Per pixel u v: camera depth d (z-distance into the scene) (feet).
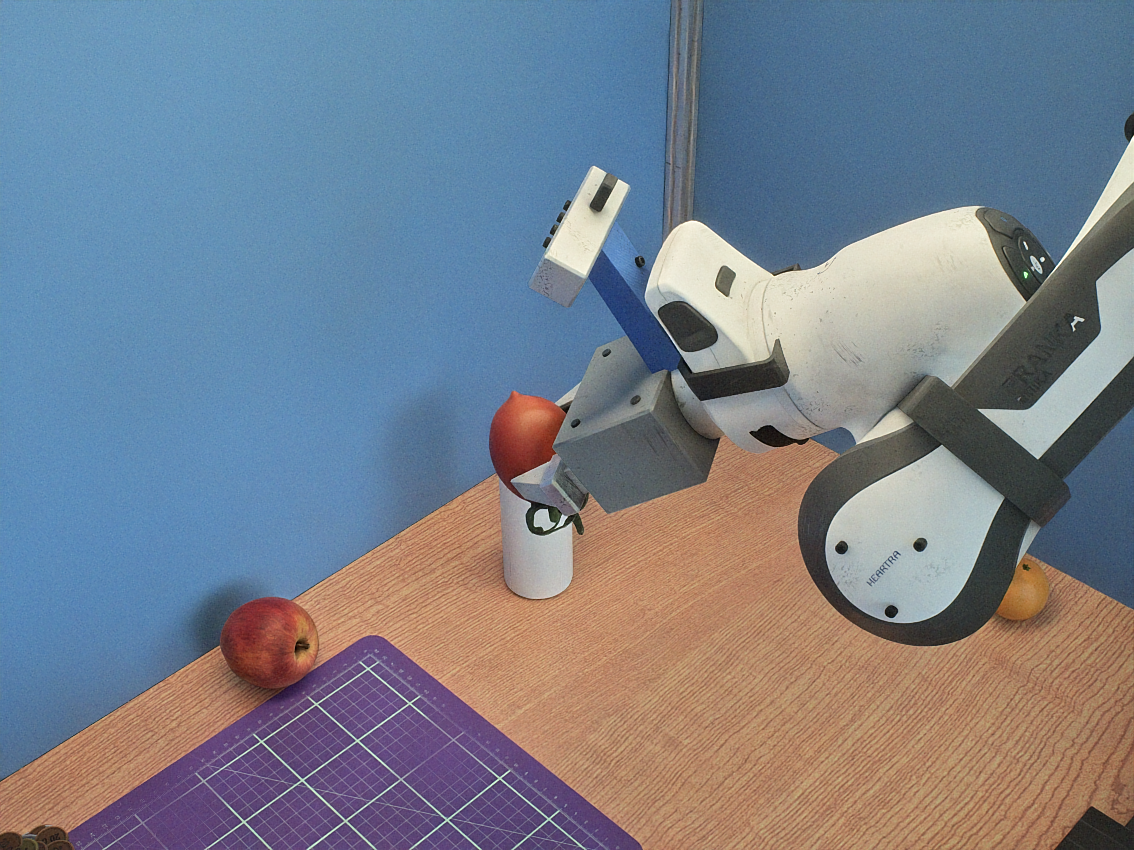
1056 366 1.894
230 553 3.501
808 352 2.300
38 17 2.544
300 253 3.241
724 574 3.809
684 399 2.493
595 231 2.376
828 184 3.783
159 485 3.235
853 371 2.270
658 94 3.947
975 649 3.580
